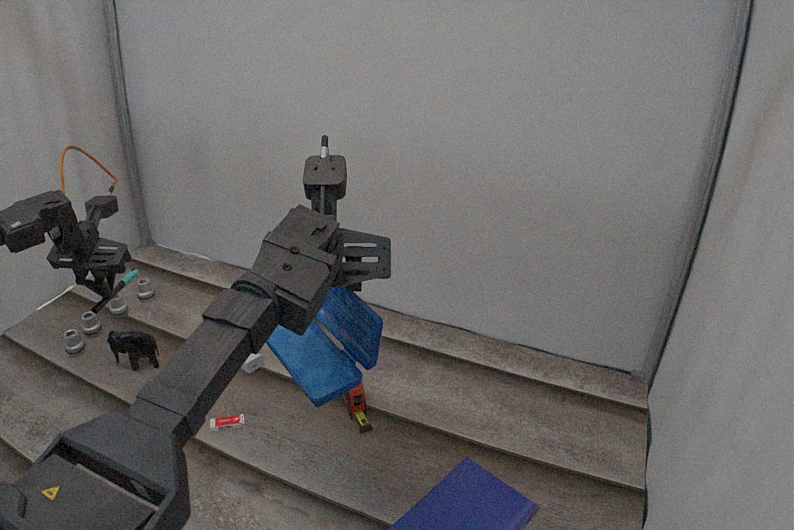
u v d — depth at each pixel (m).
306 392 0.629
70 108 1.183
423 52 0.961
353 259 0.609
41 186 1.158
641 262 0.979
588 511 0.796
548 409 0.998
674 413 0.774
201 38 1.140
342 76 1.056
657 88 0.827
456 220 1.102
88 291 1.292
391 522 0.781
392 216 1.156
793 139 0.483
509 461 0.889
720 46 0.749
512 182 1.008
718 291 0.684
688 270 1.024
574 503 0.810
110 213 0.835
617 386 1.054
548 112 0.922
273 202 1.269
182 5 1.119
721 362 0.610
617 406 1.004
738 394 0.525
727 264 0.663
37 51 1.052
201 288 1.326
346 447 0.909
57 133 1.168
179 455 0.301
